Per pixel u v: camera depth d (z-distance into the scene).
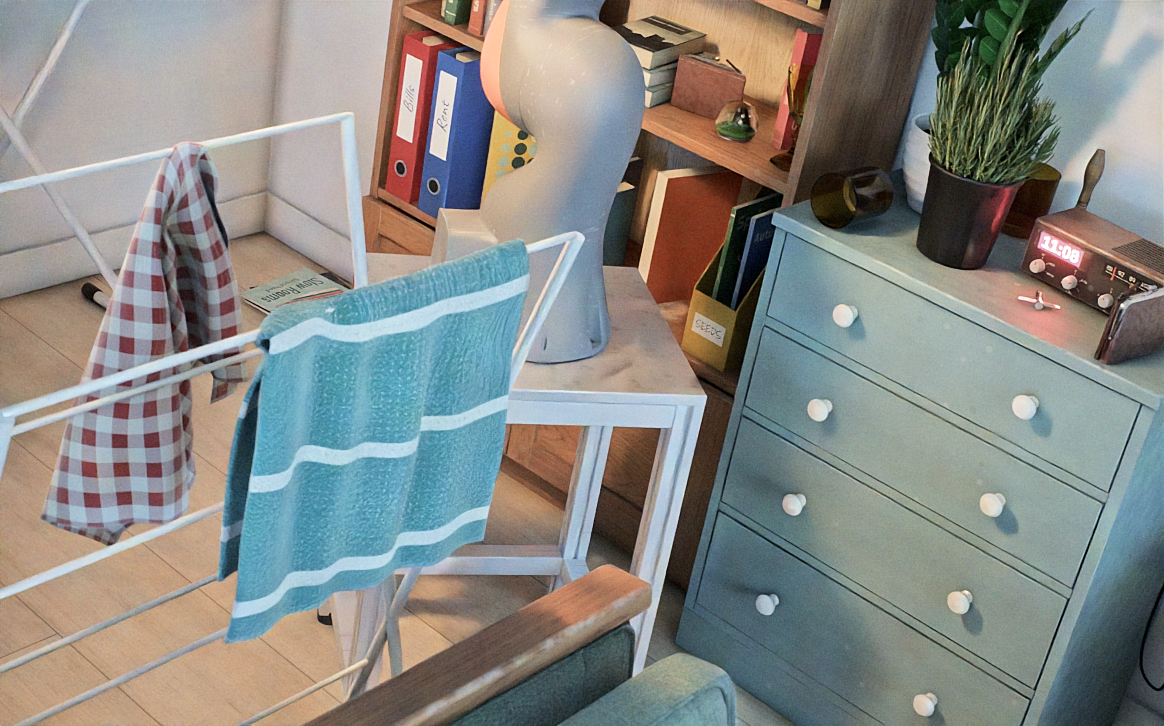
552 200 2.233
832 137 2.657
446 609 2.893
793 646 2.738
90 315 3.561
